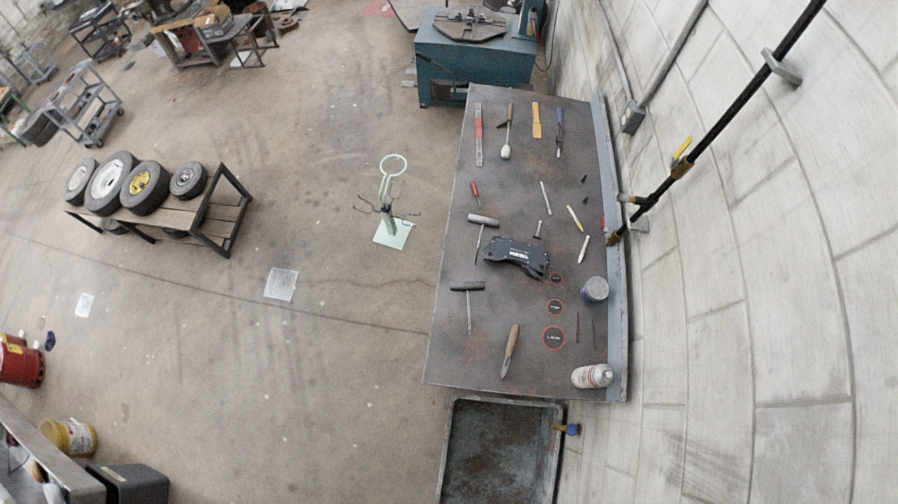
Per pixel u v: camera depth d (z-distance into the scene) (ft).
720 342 1.819
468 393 5.769
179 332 6.063
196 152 8.004
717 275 1.961
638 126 3.384
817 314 1.087
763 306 1.488
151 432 5.163
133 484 3.835
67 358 5.585
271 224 7.074
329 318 6.281
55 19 12.615
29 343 5.601
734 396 1.569
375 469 5.217
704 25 2.022
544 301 3.483
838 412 0.830
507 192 4.000
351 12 10.575
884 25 0.550
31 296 6.175
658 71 2.887
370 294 6.477
